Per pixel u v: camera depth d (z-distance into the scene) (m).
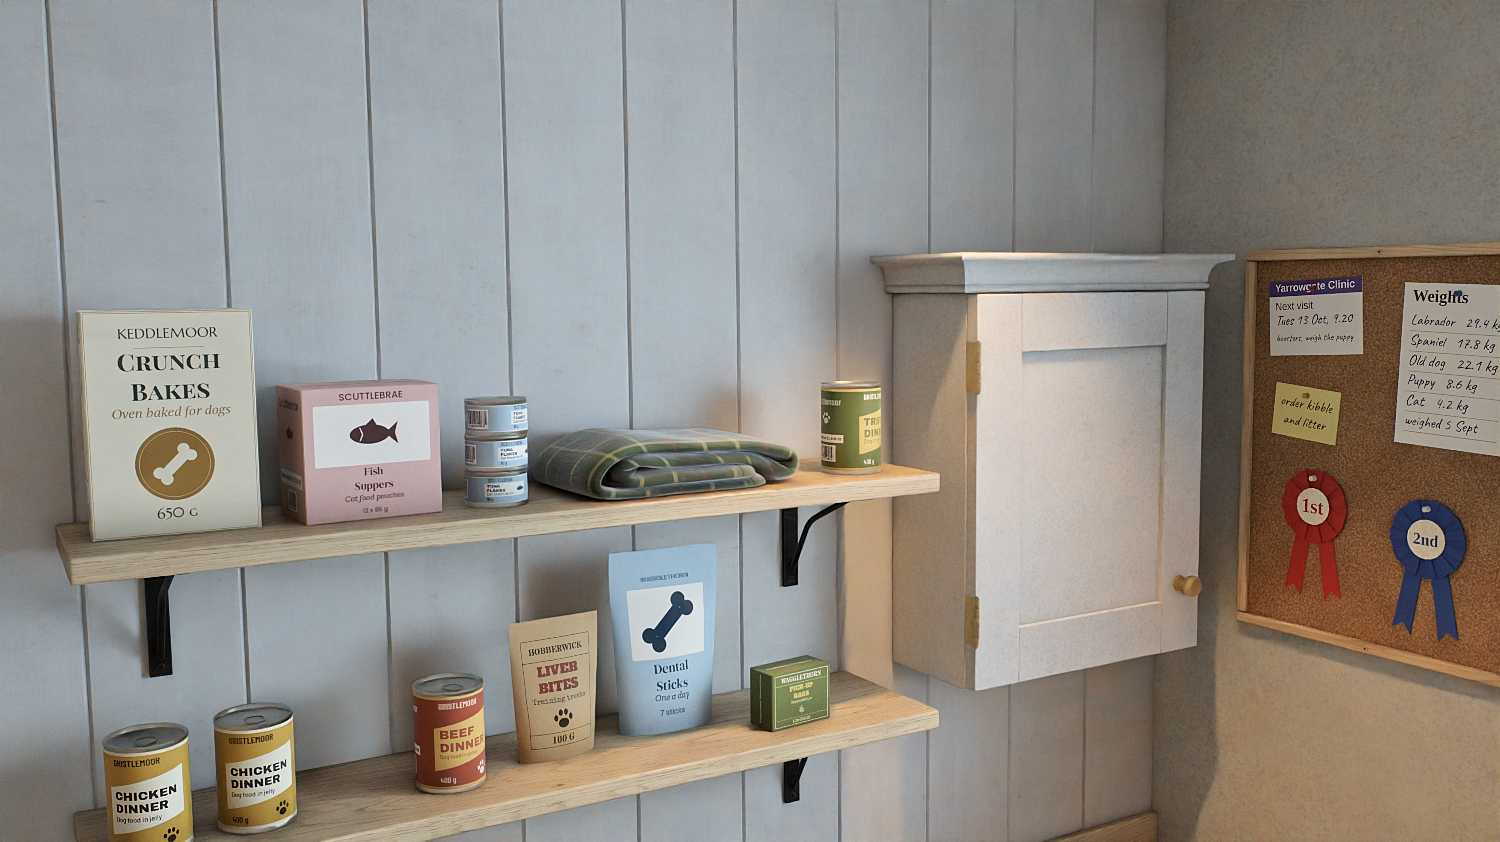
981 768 1.996
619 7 1.606
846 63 1.775
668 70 1.645
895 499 1.863
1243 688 2.019
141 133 1.355
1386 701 1.813
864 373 1.830
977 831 2.003
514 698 1.492
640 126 1.632
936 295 1.758
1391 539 1.776
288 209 1.433
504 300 1.563
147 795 1.247
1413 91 1.727
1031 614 1.790
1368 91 1.782
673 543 1.702
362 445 1.340
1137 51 2.039
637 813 1.711
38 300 1.320
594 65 1.596
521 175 1.561
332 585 1.489
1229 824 2.057
